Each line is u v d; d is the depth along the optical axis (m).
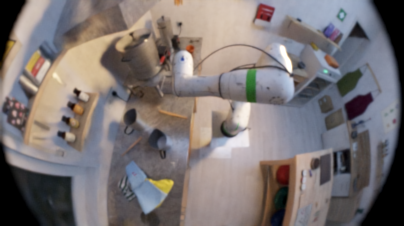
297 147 1.587
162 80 1.095
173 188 0.686
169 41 1.213
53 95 0.285
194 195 1.346
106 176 0.667
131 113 0.819
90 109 0.456
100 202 0.502
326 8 0.532
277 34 1.182
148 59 0.719
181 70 0.531
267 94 0.325
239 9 1.014
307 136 1.659
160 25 1.009
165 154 0.739
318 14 0.674
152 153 0.798
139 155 0.785
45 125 0.227
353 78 0.979
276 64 0.325
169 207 0.616
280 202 0.916
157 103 0.984
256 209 1.188
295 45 1.234
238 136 0.859
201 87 0.472
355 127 0.878
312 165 0.693
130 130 0.872
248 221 1.099
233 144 0.832
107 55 0.672
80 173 0.477
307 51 1.146
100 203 0.498
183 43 1.359
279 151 1.588
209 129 1.776
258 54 1.566
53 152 0.245
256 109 1.933
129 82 0.859
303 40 1.110
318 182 0.620
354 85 0.969
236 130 0.672
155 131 0.739
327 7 0.511
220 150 1.632
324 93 1.987
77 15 0.187
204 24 1.262
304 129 1.727
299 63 1.170
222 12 1.086
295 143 1.624
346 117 1.218
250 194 1.317
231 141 0.843
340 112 1.340
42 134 0.201
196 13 1.131
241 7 0.987
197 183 1.428
